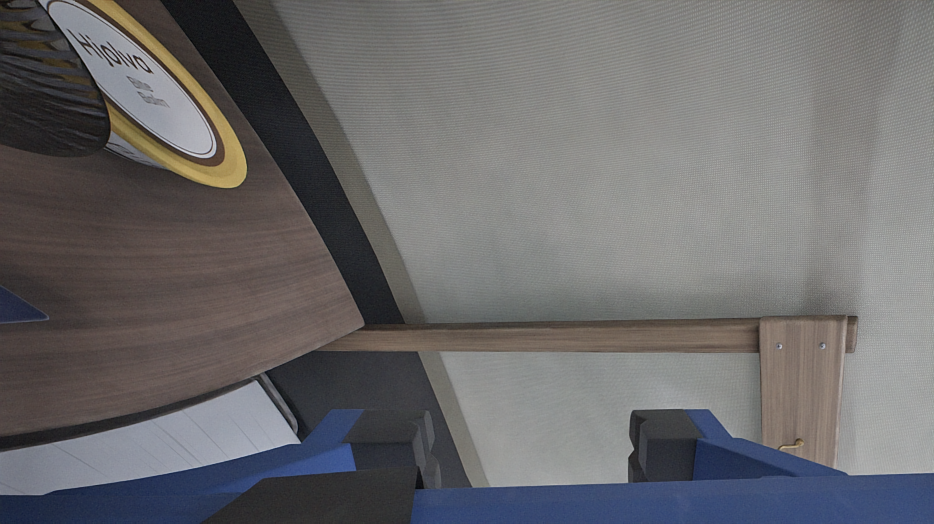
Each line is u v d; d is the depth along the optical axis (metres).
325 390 1.112
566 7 0.605
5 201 0.429
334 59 0.726
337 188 0.820
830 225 0.627
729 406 0.821
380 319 0.946
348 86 0.736
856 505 0.052
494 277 0.818
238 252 0.505
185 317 0.477
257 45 0.757
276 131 0.807
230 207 0.503
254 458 0.070
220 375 0.495
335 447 0.076
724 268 0.699
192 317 0.480
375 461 0.080
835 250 0.642
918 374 0.702
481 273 0.822
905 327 0.670
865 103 0.559
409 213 0.803
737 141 0.612
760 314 0.721
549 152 0.688
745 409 0.815
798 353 0.655
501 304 0.843
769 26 0.556
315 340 0.564
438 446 1.096
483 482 1.107
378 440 0.079
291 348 0.543
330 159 0.797
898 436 0.762
